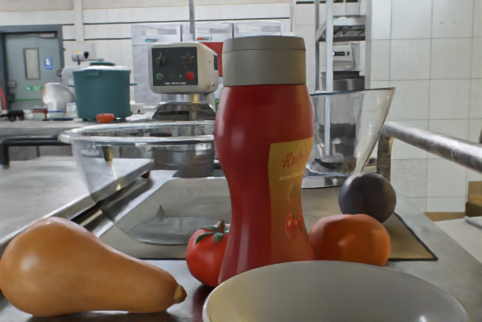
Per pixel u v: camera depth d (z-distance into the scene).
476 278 0.401
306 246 0.334
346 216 0.403
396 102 2.564
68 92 5.348
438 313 0.226
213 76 2.709
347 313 0.257
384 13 2.505
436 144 0.469
